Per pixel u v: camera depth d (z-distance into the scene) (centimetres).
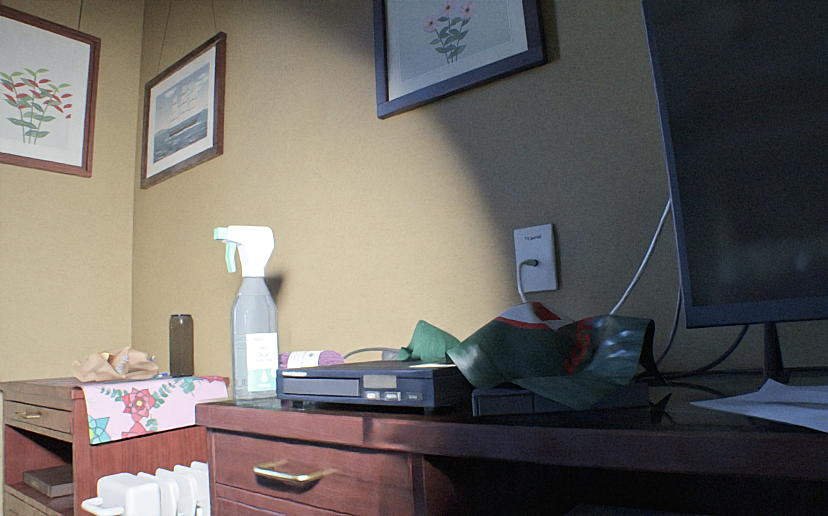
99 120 189.3
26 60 169.8
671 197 67.2
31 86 170.4
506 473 70.1
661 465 41.2
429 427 54.7
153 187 187.5
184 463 134.1
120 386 122.9
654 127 87.0
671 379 71.4
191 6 183.3
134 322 189.0
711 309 63.3
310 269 133.8
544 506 77.4
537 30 98.7
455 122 111.1
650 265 86.0
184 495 100.4
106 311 183.9
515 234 100.3
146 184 185.9
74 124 180.7
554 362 59.0
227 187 158.6
